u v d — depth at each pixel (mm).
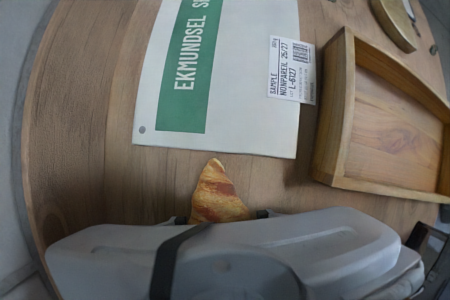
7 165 56
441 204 275
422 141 159
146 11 152
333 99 133
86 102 125
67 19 68
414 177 164
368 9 151
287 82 150
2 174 51
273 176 171
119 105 162
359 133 158
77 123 118
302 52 147
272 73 149
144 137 154
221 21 145
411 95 150
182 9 141
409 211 180
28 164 69
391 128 157
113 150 167
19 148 68
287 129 155
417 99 149
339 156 118
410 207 179
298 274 52
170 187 171
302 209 175
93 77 126
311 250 71
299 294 55
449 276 1476
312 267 54
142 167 169
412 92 142
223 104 153
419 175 164
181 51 146
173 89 149
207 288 52
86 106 126
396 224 181
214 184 147
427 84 111
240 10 143
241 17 144
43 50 61
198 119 152
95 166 152
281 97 151
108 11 109
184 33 144
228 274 53
